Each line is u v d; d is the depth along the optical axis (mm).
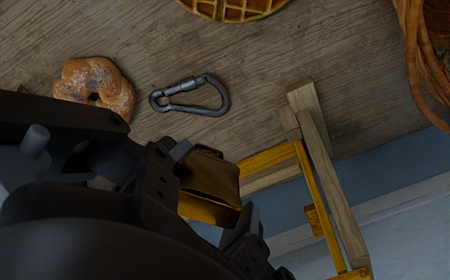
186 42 348
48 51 327
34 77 345
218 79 379
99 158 113
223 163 186
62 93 342
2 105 71
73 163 111
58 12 300
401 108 460
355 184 494
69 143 93
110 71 339
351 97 435
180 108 400
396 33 372
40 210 65
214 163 181
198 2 308
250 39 357
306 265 457
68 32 316
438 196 428
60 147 92
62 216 68
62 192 72
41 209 65
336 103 440
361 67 402
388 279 405
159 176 100
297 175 535
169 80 379
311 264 455
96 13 308
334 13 346
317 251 461
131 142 121
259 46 364
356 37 371
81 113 96
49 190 70
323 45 374
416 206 436
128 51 344
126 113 379
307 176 380
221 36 349
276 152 435
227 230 174
